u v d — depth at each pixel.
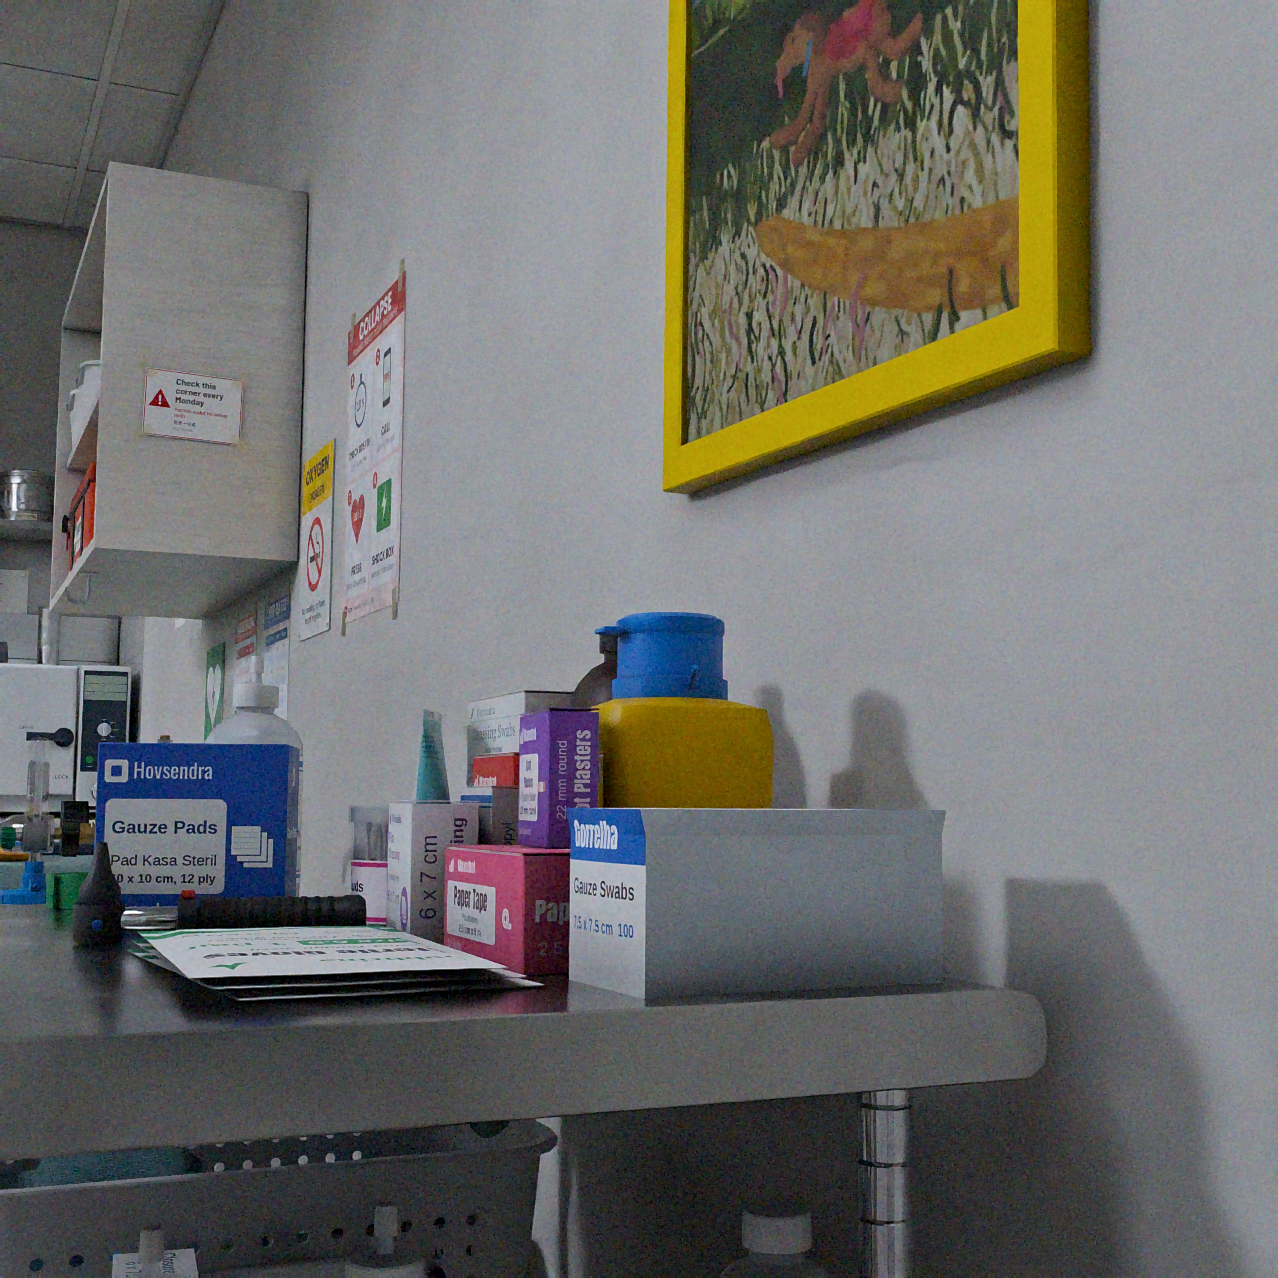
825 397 0.999
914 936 0.759
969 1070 0.727
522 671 1.550
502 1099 0.636
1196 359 0.735
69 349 3.271
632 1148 1.265
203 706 3.320
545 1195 1.431
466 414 1.752
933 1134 0.896
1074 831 0.798
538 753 0.869
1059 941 0.805
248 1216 0.963
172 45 3.711
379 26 2.197
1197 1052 0.715
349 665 2.187
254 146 3.067
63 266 4.895
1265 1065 0.679
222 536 2.474
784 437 1.045
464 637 1.722
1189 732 0.729
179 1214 0.947
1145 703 0.756
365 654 2.109
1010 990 0.740
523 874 0.785
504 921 0.806
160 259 2.471
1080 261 0.805
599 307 1.410
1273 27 0.702
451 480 1.792
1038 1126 0.813
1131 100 0.784
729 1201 1.113
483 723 1.195
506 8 1.689
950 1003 0.726
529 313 1.579
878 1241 0.719
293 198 2.566
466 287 1.774
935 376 0.889
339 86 2.410
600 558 1.382
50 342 4.860
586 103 1.462
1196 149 0.742
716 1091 0.674
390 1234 0.703
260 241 2.538
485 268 1.714
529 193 1.595
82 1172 1.087
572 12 1.507
